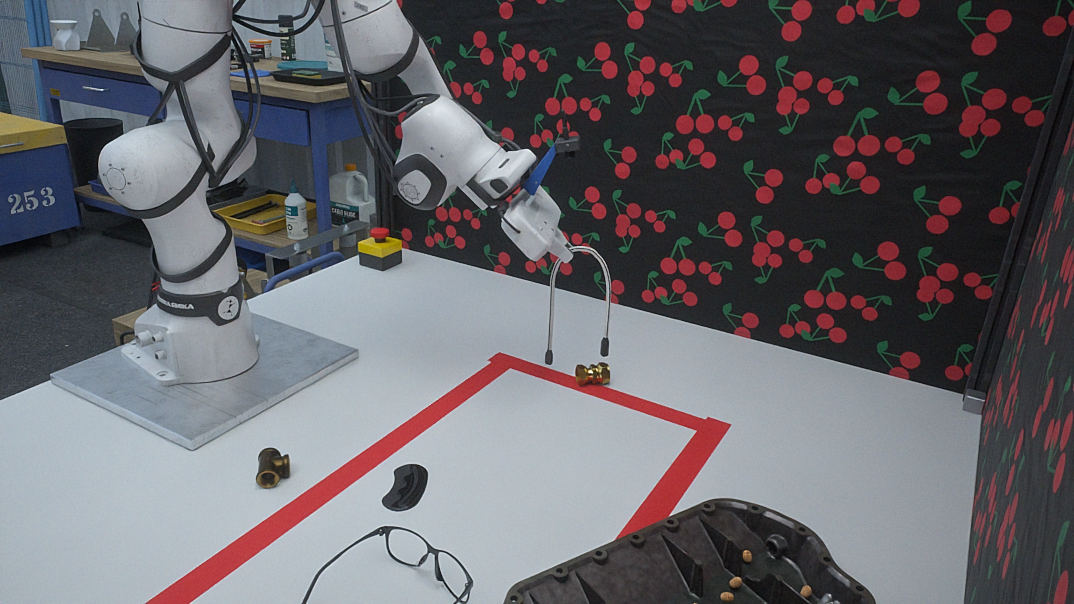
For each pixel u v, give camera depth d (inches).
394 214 70.96
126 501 37.59
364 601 32.29
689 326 58.28
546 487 39.71
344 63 38.60
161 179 40.32
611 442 43.68
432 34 62.63
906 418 47.31
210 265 44.90
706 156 54.09
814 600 32.97
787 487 40.50
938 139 46.47
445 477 40.17
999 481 32.38
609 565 32.88
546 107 59.37
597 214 60.02
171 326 45.85
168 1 38.64
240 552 34.66
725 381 50.68
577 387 49.20
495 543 35.76
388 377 49.51
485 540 35.92
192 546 34.92
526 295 62.57
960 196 46.83
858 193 49.73
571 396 48.17
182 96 40.39
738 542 35.59
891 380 51.68
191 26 39.31
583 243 61.50
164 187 40.66
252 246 129.77
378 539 35.73
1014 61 43.39
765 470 41.80
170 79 39.81
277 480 38.76
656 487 40.05
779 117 50.75
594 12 55.00
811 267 52.77
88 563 33.78
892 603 33.34
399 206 70.34
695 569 32.73
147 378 47.07
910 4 45.05
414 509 37.76
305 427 43.95
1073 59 41.13
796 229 52.48
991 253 46.95
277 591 32.64
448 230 68.25
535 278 65.02
